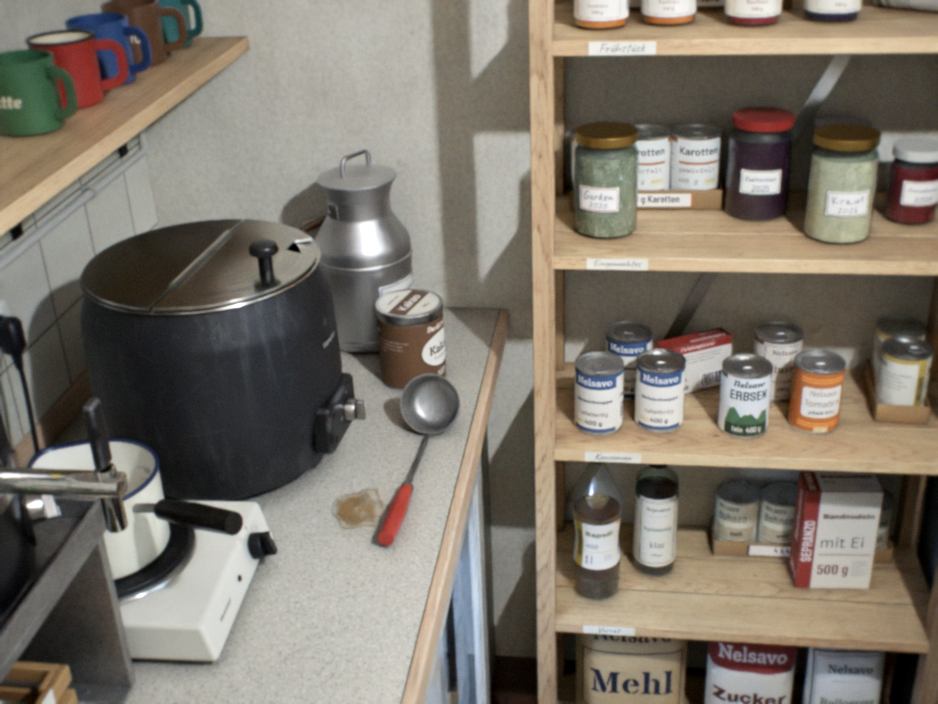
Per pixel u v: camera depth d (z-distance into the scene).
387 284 1.816
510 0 1.762
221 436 1.400
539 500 1.813
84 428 1.682
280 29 1.829
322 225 1.834
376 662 1.218
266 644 1.250
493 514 2.206
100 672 1.191
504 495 2.182
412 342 1.705
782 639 1.878
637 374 1.787
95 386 1.444
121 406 1.409
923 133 1.772
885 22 1.508
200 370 1.360
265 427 1.417
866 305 1.912
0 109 1.346
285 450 1.460
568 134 1.846
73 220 1.704
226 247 1.501
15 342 1.418
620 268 1.617
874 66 1.736
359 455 1.587
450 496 1.489
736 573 2.021
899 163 1.667
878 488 1.887
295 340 1.409
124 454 1.324
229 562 1.286
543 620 1.923
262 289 1.374
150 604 1.224
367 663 1.217
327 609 1.298
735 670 2.046
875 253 1.588
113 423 1.436
